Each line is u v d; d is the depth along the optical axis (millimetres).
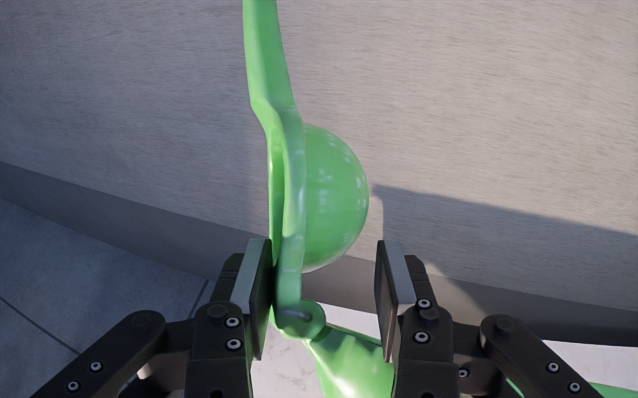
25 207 1827
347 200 127
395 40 491
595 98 433
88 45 676
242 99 672
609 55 379
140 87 731
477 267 833
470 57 470
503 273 818
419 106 563
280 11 511
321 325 124
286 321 122
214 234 1138
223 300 111
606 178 521
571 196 579
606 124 453
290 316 123
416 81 531
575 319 870
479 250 782
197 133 789
